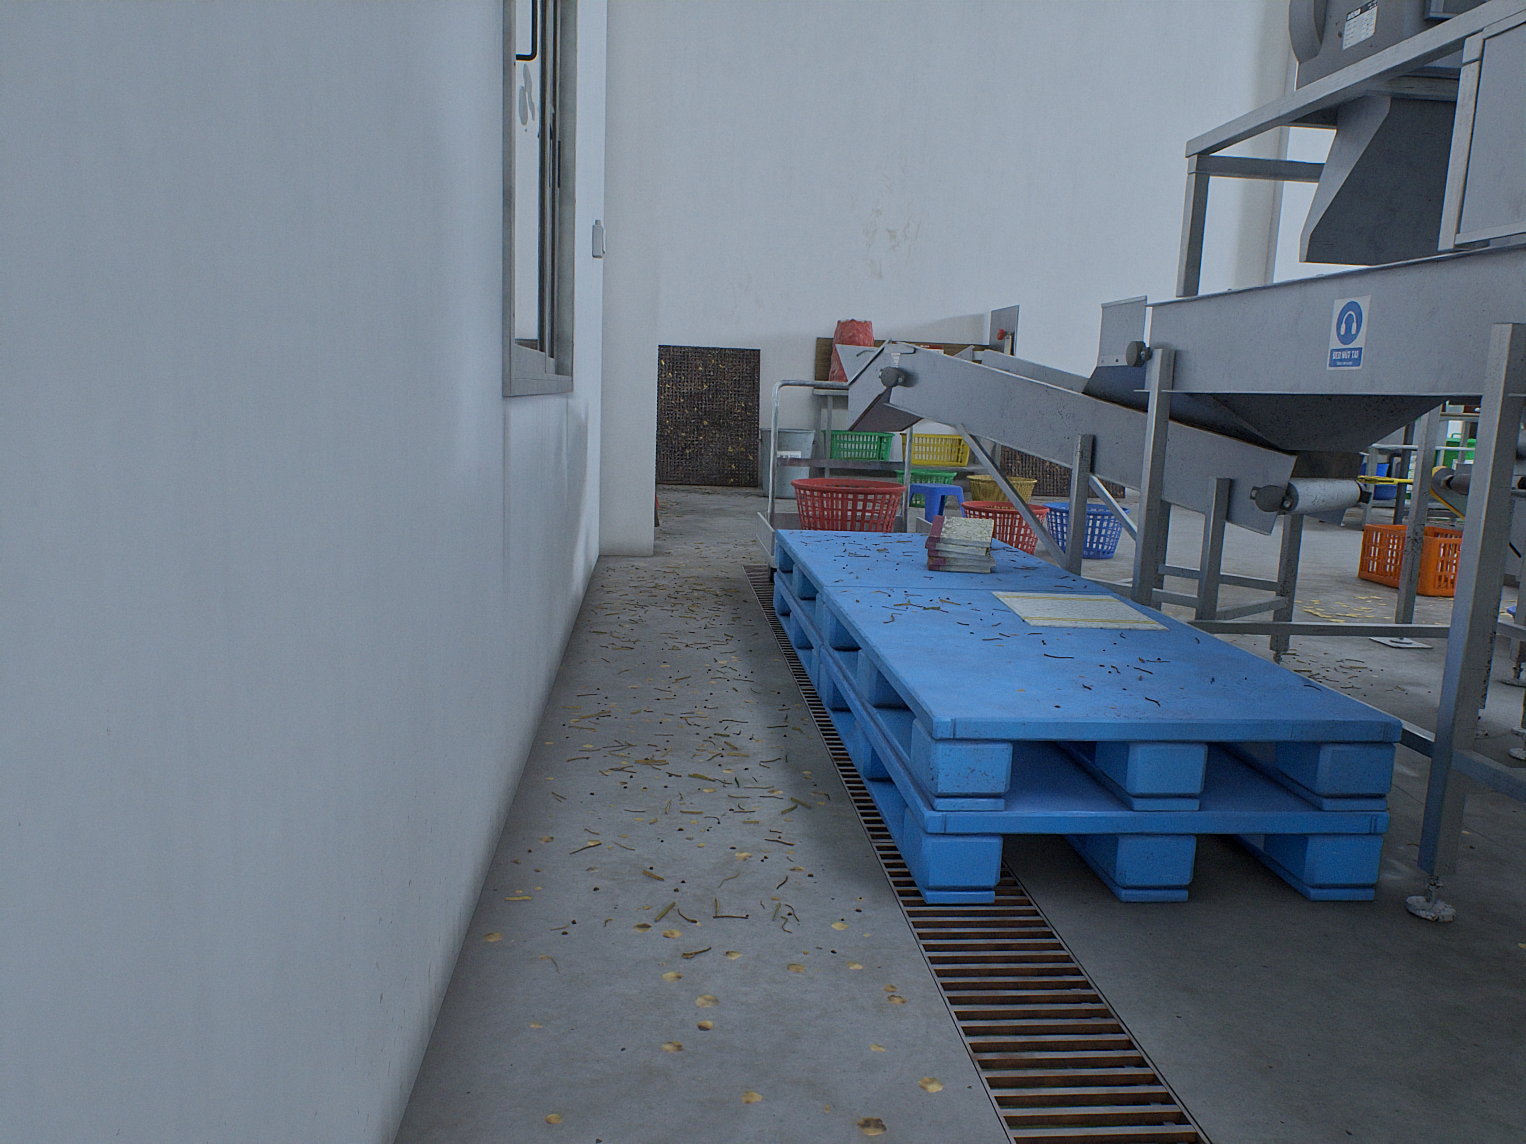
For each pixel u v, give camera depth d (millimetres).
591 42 3870
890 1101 1263
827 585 2836
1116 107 9233
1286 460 2870
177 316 593
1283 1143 1218
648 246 5014
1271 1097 1299
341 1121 957
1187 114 9298
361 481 973
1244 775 1965
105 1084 534
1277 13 9235
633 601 4122
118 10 522
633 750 2441
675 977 1510
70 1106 501
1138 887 1798
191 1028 634
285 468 772
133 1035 562
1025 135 9199
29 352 454
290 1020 812
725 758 2413
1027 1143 1216
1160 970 1581
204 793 644
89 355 502
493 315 1727
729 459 9162
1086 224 9365
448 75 1322
